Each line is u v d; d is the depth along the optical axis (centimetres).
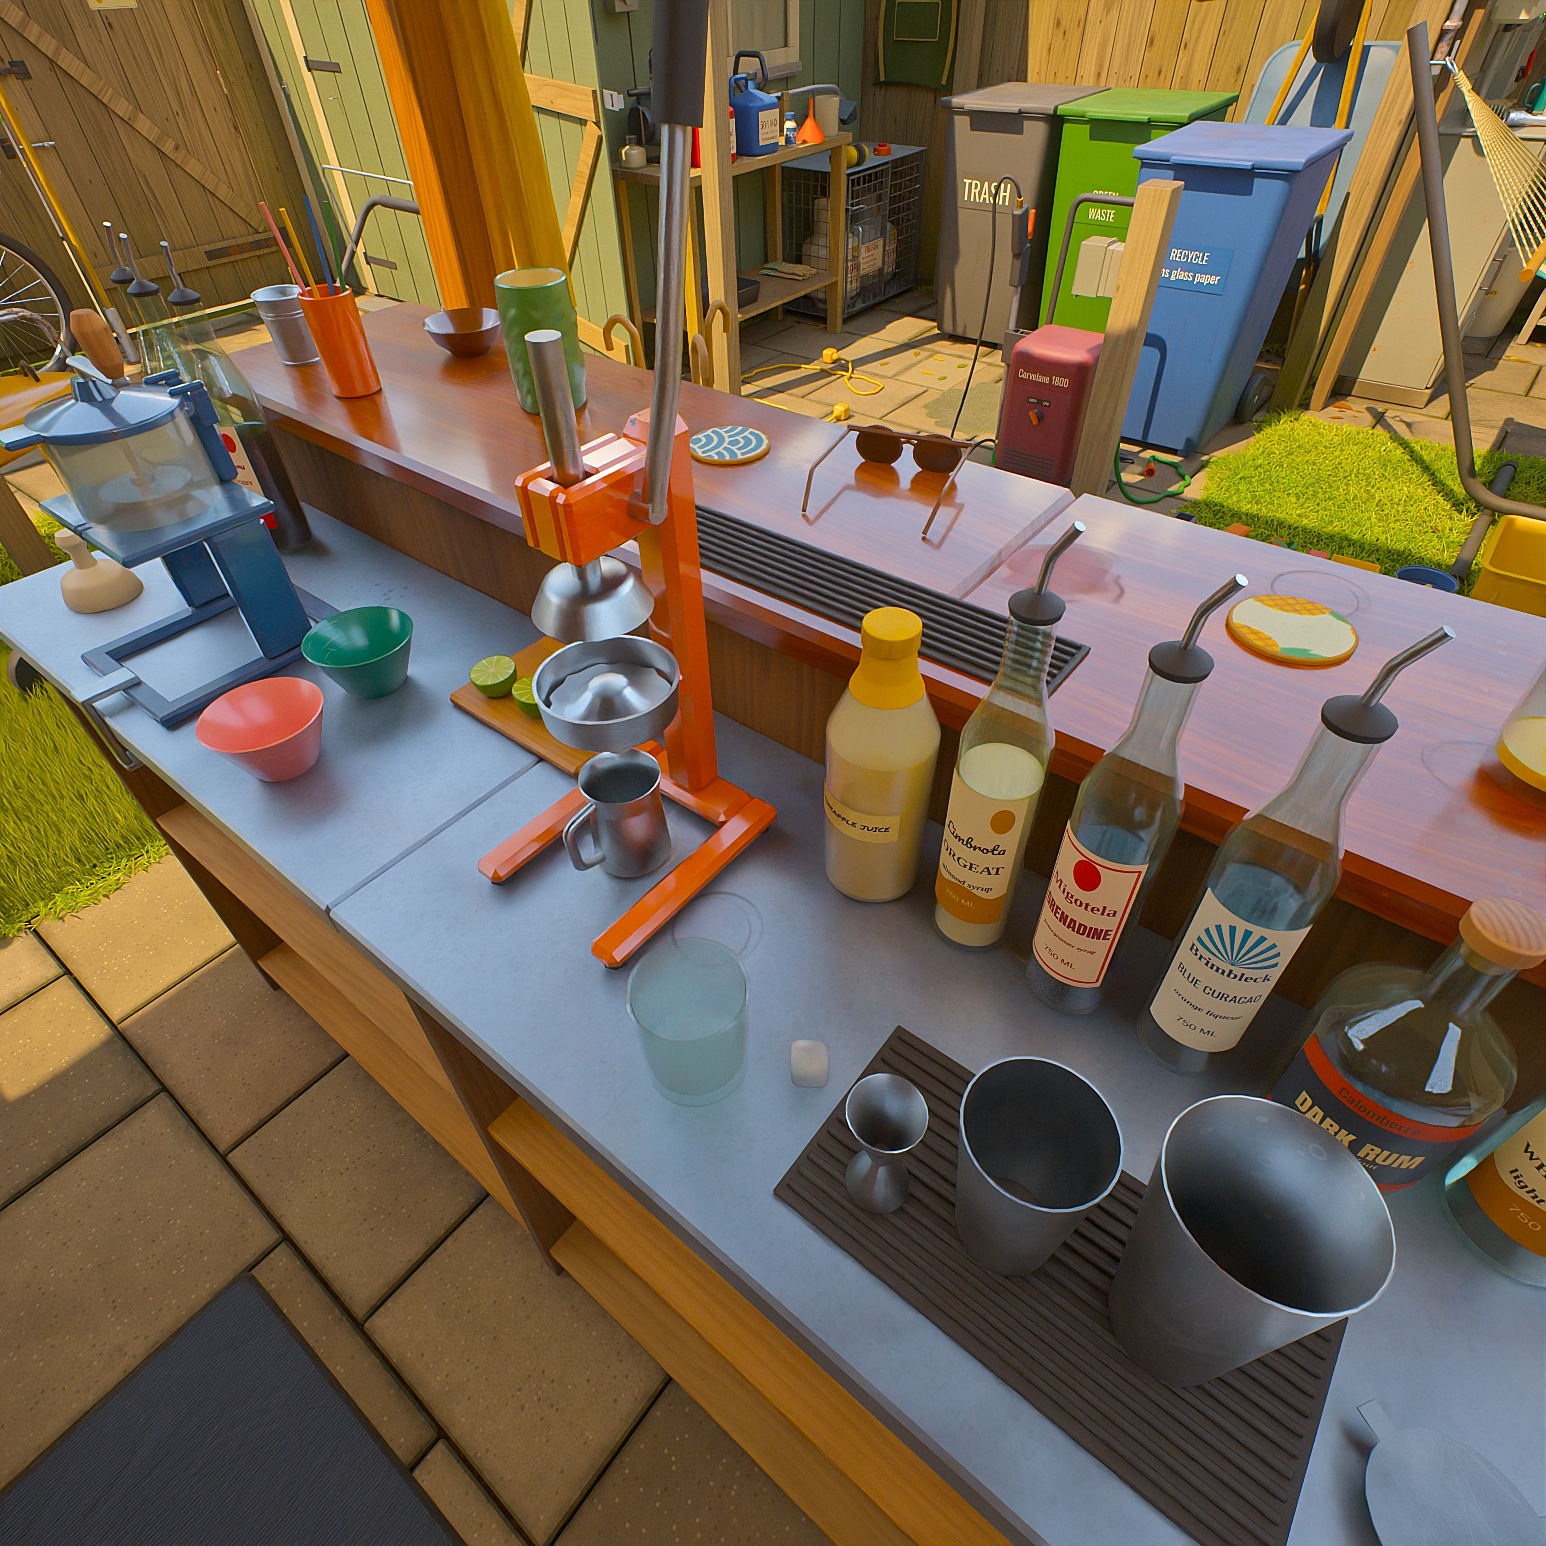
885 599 76.1
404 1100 145.7
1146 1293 44.6
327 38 416.1
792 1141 60.2
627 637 70.7
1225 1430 47.9
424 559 117.7
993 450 332.0
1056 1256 54.0
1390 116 293.9
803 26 408.7
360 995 116.1
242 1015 169.7
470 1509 116.1
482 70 167.4
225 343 453.8
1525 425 343.7
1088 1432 48.1
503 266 193.8
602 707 66.3
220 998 172.6
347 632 98.4
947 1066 63.0
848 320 459.8
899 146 452.1
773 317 462.6
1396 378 357.0
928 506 89.6
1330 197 335.4
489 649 102.8
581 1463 119.1
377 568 116.7
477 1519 115.4
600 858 75.5
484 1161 138.1
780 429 104.4
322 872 78.7
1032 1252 49.1
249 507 91.4
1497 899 45.8
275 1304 133.5
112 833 200.8
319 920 125.2
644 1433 121.2
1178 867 67.3
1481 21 280.6
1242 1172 45.9
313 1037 165.8
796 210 453.0
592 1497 116.5
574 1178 98.3
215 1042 165.7
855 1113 52.6
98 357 77.5
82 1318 133.6
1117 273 250.5
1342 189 332.9
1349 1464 47.4
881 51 437.3
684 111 45.3
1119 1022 66.1
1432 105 245.9
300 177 488.6
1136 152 285.1
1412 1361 50.6
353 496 120.6
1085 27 387.3
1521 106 388.2
